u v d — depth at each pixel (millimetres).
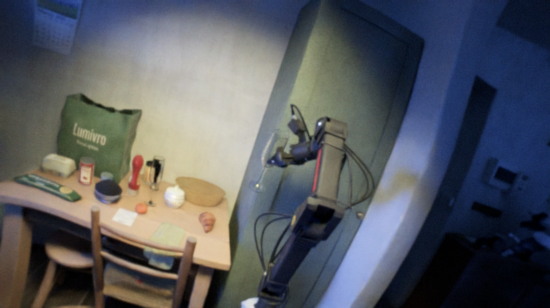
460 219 1875
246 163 1465
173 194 1135
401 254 994
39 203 752
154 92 1294
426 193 934
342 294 1115
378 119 1072
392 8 1341
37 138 1226
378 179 1134
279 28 1309
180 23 1227
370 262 1024
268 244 1140
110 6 1130
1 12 1062
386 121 1080
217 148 1422
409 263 2096
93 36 1153
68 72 1175
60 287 1181
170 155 1390
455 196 1832
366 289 1016
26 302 1070
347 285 1109
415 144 974
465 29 797
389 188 1067
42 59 1132
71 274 1284
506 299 1784
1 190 742
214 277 1509
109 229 753
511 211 1996
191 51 1278
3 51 1096
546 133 1807
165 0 1177
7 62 1109
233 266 1136
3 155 1221
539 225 1780
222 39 1284
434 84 922
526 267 1678
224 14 1248
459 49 812
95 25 1141
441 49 903
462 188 1792
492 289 1720
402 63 1027
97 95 1243
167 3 1184
